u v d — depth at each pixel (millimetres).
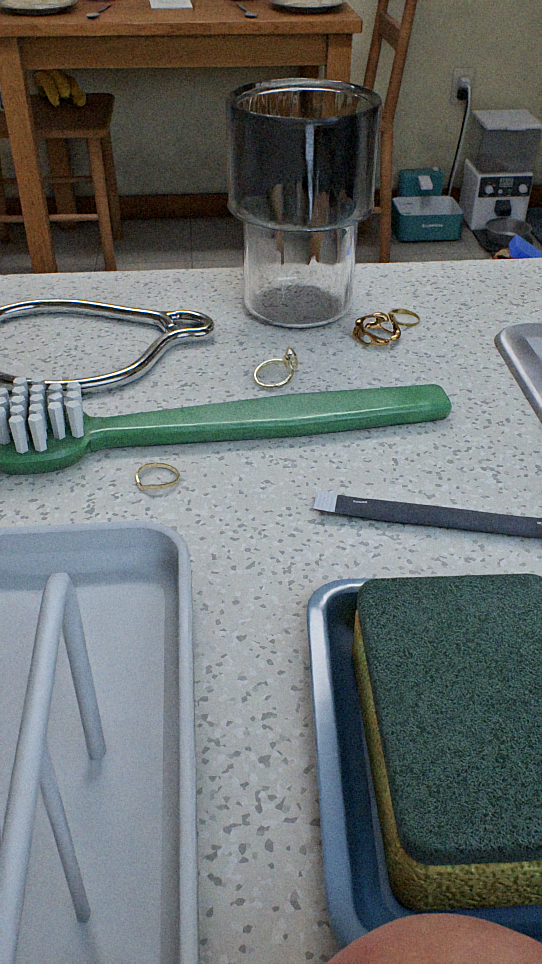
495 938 156
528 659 253
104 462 389
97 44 2111
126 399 430
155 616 308
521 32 2773
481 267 557
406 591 275
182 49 2134
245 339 480
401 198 2960
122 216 3018
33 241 2381
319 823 251
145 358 447
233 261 2755
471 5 2712
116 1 2272
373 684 248
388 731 233
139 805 249
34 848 239
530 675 249
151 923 223
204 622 312
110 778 256
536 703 241
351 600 305
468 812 214
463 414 421
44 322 494
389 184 2508
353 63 2787
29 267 2710
